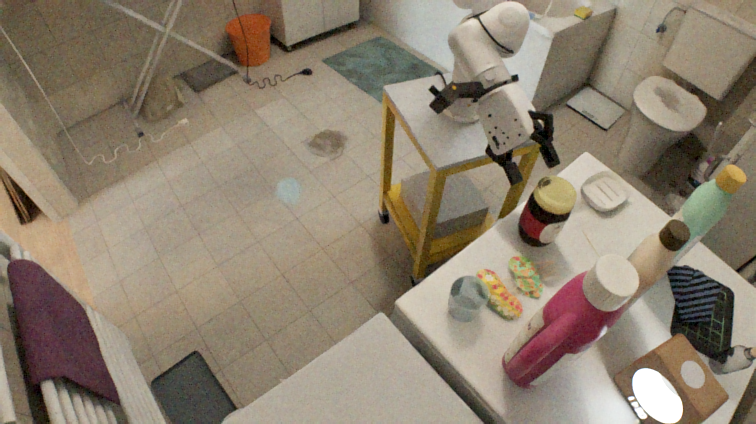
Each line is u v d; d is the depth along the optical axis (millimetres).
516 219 796
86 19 1884
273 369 1424
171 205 1852
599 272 410
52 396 574
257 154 2061
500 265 733
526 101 684
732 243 1297
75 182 1924
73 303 849
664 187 2023
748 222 1214
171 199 1873
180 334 1481
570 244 764
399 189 1658
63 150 2068
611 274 409
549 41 1863
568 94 2467
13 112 1473
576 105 2367
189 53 2450
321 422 564
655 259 516
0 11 1599
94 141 2112
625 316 672
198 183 1937
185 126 2173
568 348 454
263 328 1517
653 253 519
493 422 612
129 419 838
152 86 2246
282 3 2306
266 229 1789
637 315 673
